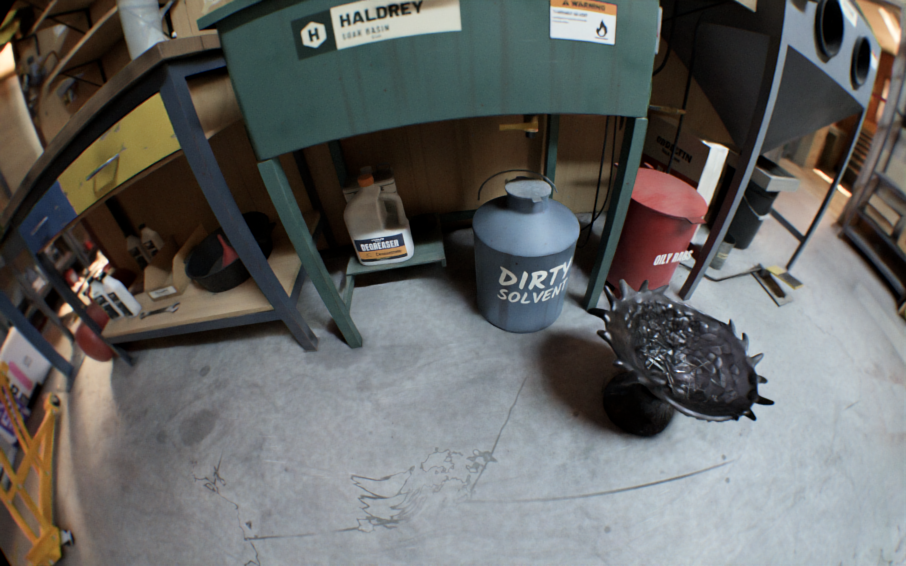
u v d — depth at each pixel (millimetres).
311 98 396
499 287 777
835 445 405
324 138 450
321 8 296
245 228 573
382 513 547
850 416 436
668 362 579
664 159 949
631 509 502
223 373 814
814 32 232
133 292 827
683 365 567
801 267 967
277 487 572
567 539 481
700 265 799
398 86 413
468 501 565
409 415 723
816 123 512
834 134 1862
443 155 1036
